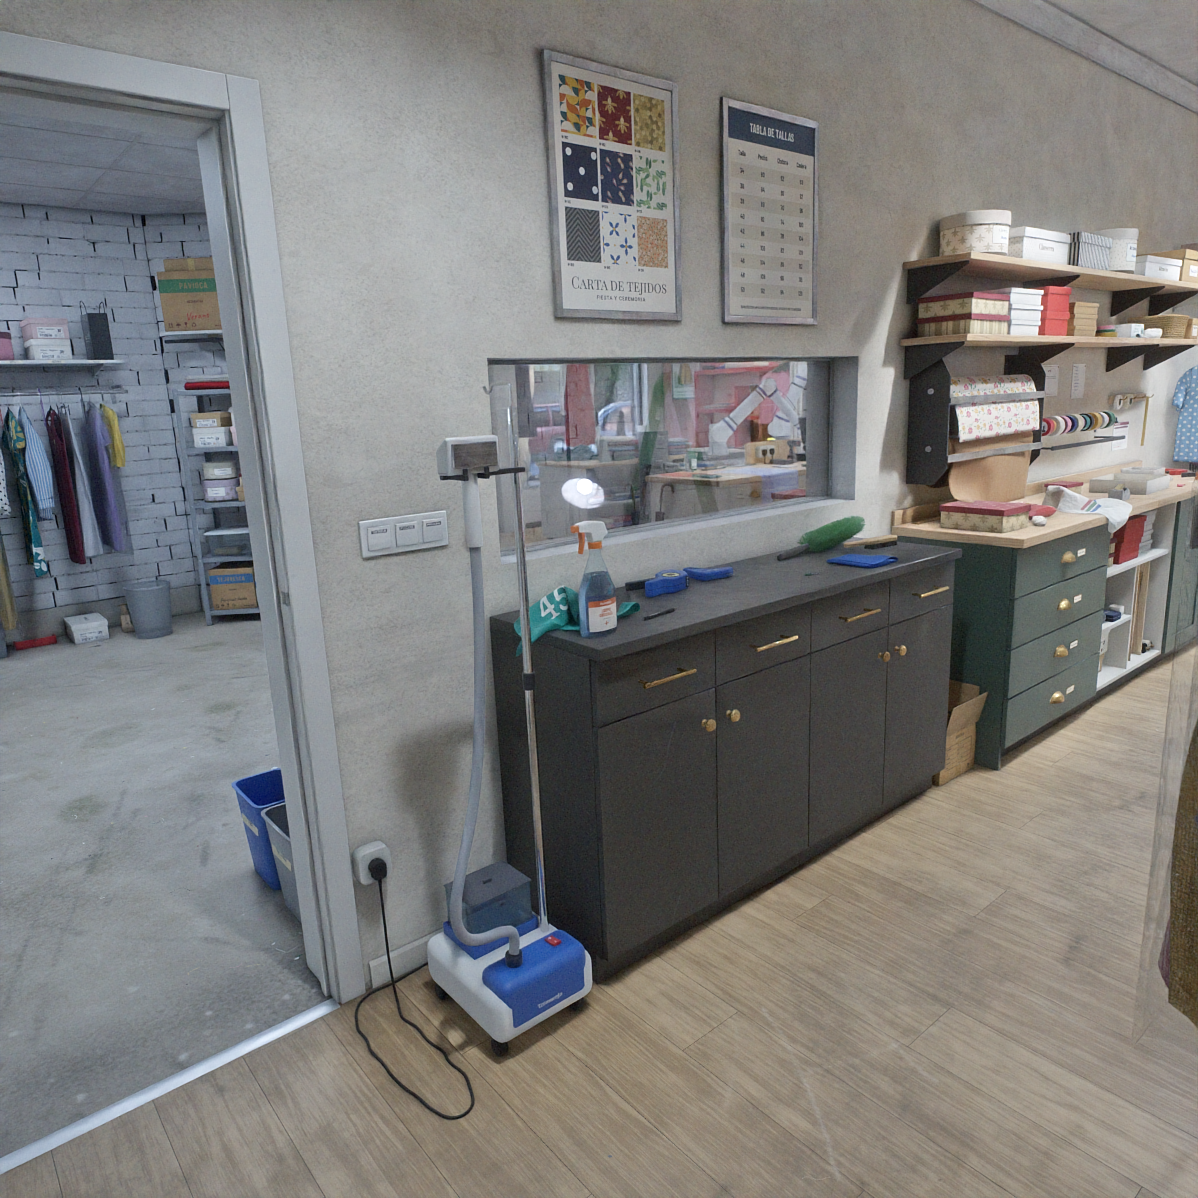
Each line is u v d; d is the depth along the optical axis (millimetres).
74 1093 1904
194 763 3676
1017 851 2715
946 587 2847
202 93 1665
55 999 2216
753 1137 1717
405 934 2254
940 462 3345
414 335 2029
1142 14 3682
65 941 2460
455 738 2266
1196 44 4045
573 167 2237
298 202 1819
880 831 2873
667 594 2436
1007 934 2311
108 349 5613
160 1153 1739
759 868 2475
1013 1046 1922
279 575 1934
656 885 2201
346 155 1869
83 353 5804
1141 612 4183
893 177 3131
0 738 4064
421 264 2015
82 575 5990
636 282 2426
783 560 2849
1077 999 2059
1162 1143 1664
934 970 2182
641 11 2312
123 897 2673
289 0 1751
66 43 1528
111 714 4328
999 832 2834
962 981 2138
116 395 5964
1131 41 3975
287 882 2502
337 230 1879
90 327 5534
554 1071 1907
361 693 2075
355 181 1889
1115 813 2925
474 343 2134
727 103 2540
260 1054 1995
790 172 2766
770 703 2397
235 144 1715
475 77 2034
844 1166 1644
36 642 5564
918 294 3253
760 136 2656
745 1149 1690
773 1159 1666
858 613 2612
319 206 1848
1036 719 3394
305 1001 2168
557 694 2091
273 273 1796
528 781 2268
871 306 3158
